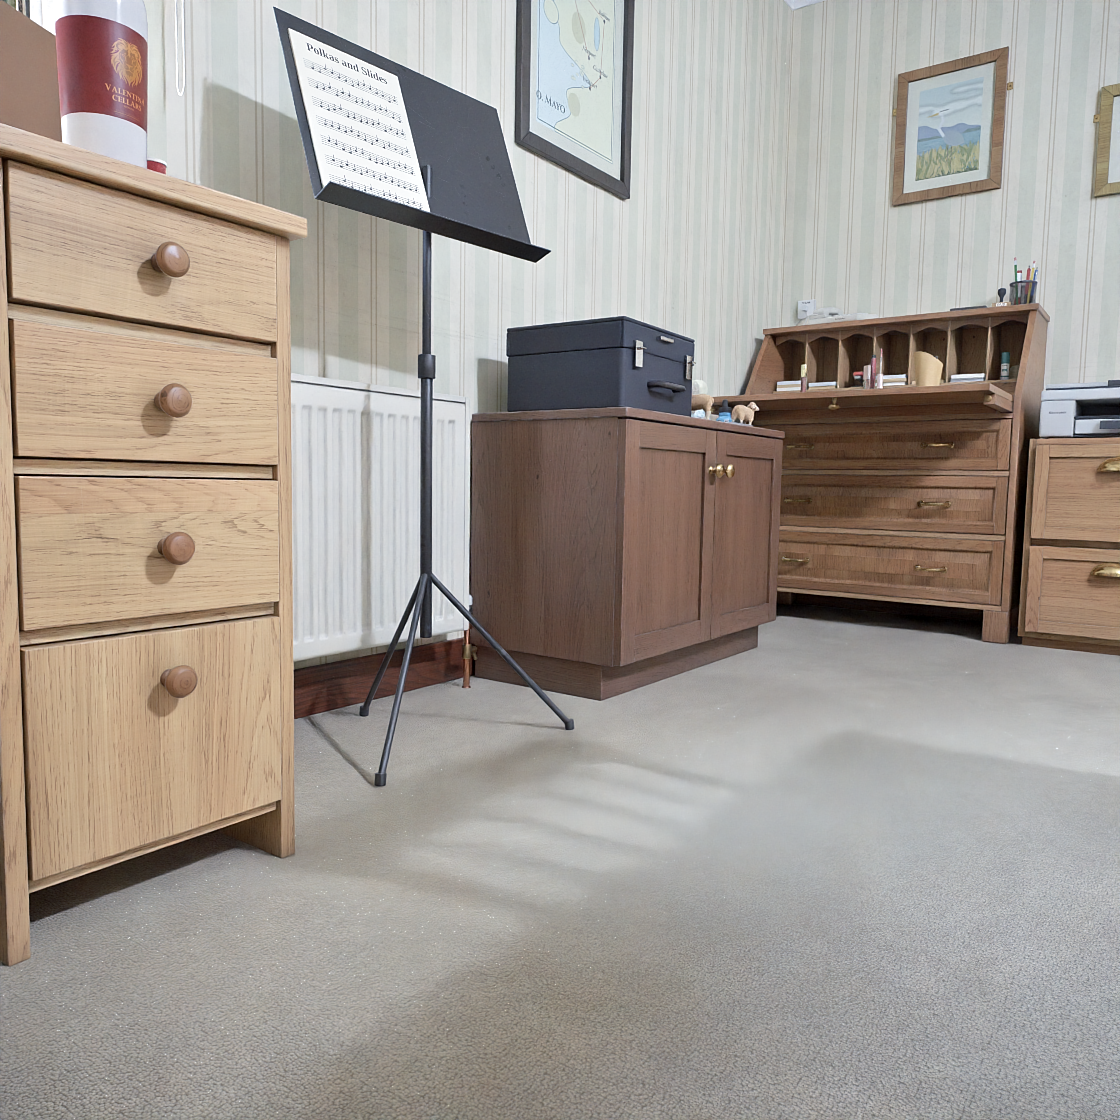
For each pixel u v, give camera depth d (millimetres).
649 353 1888
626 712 1766
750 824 1189
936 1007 775
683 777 1377
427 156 1521
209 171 1470
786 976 820
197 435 925
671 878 1021
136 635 886
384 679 1845
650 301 2653
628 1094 657
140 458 877
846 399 2602
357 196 1327
